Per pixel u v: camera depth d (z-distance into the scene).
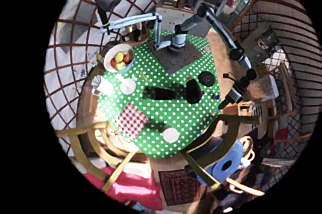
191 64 0.705
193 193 0.501
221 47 2.255
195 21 0.392
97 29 0.687
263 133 1.494
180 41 0.582
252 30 2.003
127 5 0.848
